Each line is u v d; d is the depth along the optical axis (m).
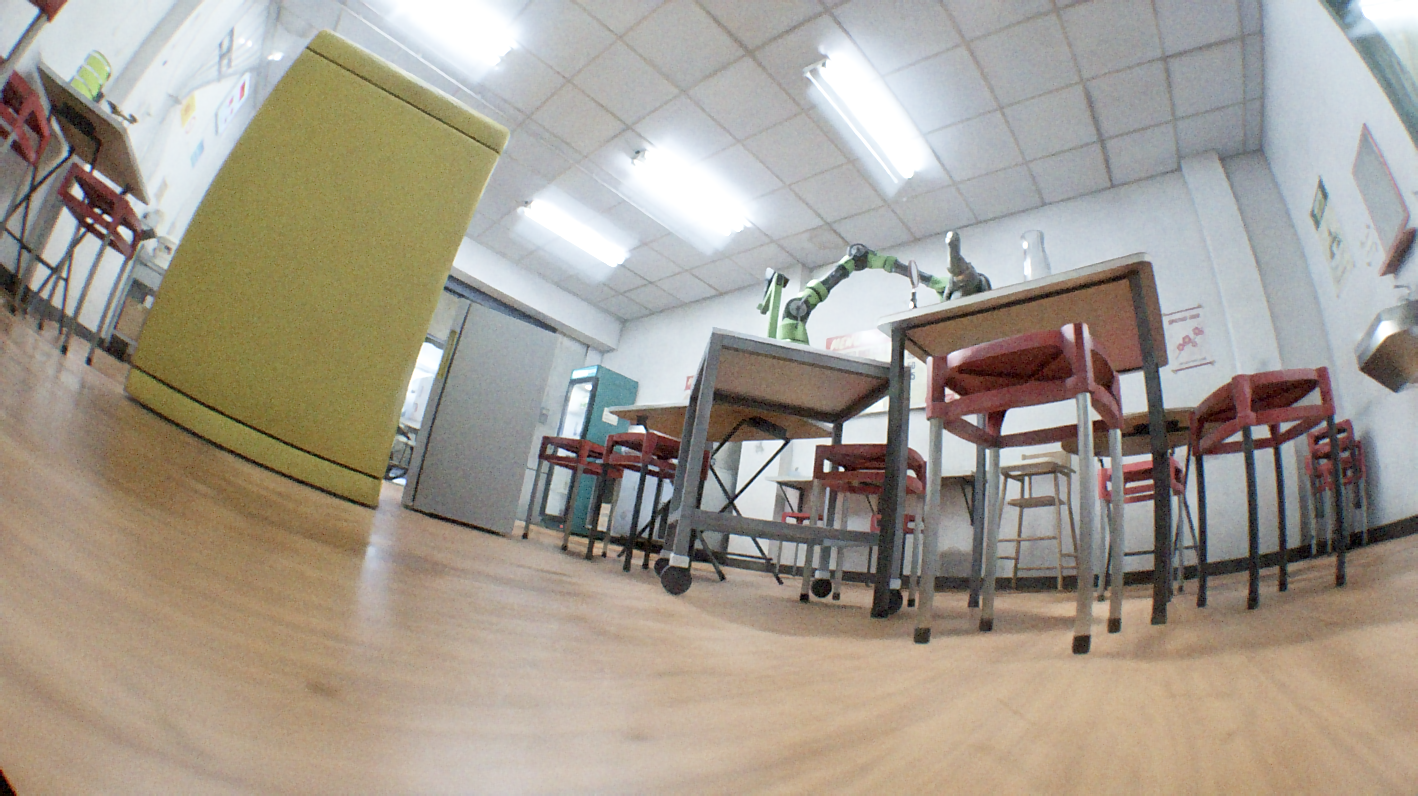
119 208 0.735
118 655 0.061
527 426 2.014
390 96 1.408
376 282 1.287
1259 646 0.327
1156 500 0.787
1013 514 3.225
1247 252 2.607
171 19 1.375
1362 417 1.603
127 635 0.076
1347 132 1.394
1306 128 1.880
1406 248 1.051
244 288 1.002
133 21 1.064
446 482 1.757
